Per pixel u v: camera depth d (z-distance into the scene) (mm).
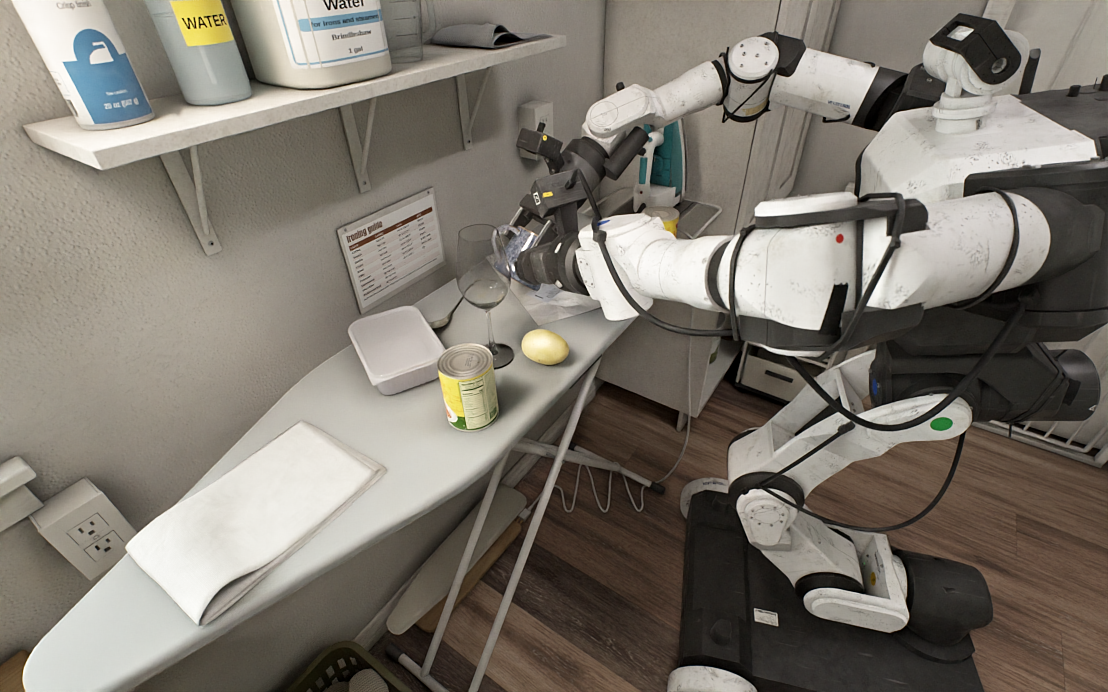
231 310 801
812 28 1360
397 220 1004
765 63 859
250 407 881
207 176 713
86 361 668
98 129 528
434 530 1487
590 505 1733
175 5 539
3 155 548
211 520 635
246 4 620
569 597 1493
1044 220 443
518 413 785
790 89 887
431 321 980
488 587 1521
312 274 896
